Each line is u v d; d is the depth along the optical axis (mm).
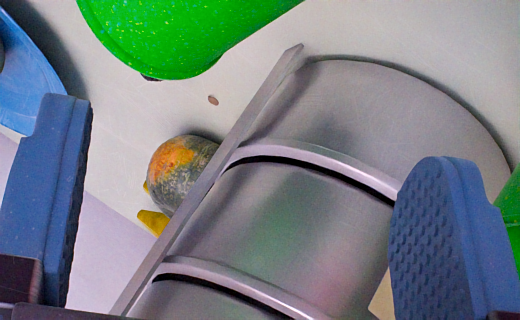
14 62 531
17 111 583
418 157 295
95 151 600
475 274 151
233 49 379
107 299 700
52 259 130
